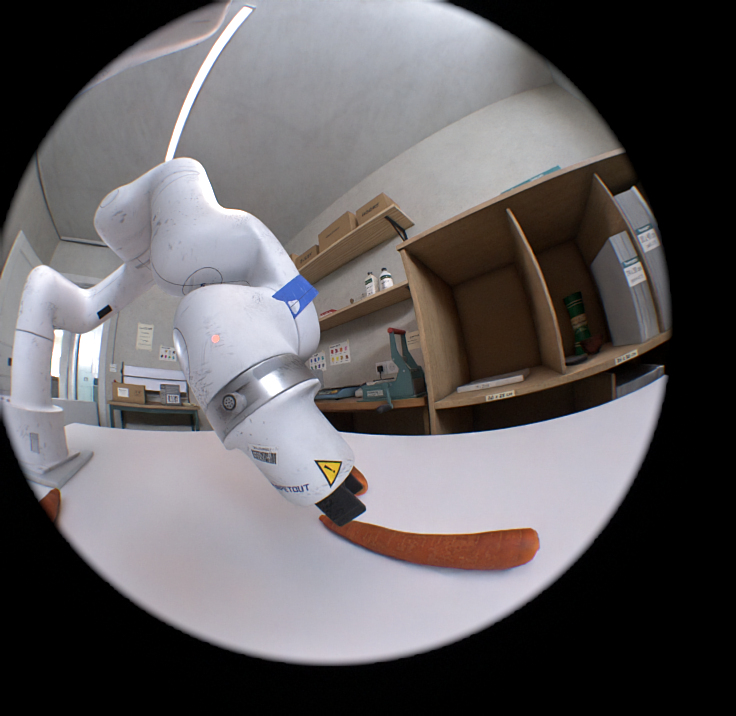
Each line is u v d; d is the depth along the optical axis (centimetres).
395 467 25.9
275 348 12.4
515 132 65.0
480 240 65.1
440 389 62.7
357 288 165.9
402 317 134.1
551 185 31.0
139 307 187.7
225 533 10.9
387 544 8.5
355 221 148.7
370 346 150.6
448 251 73.6
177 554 6.2
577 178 23.2
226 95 74.0
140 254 20.1
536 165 61.2
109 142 59.9
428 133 116.2
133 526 6.9
